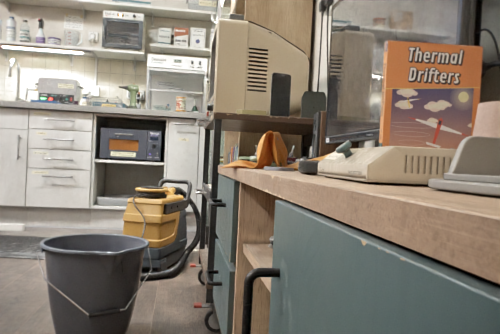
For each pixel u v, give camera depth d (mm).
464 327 180
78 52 3621
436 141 661
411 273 222
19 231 3136
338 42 1251
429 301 206
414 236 232
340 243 320
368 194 290
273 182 582
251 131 1996
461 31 693
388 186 407
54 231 3204
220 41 1664
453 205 219
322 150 1351
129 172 3888
